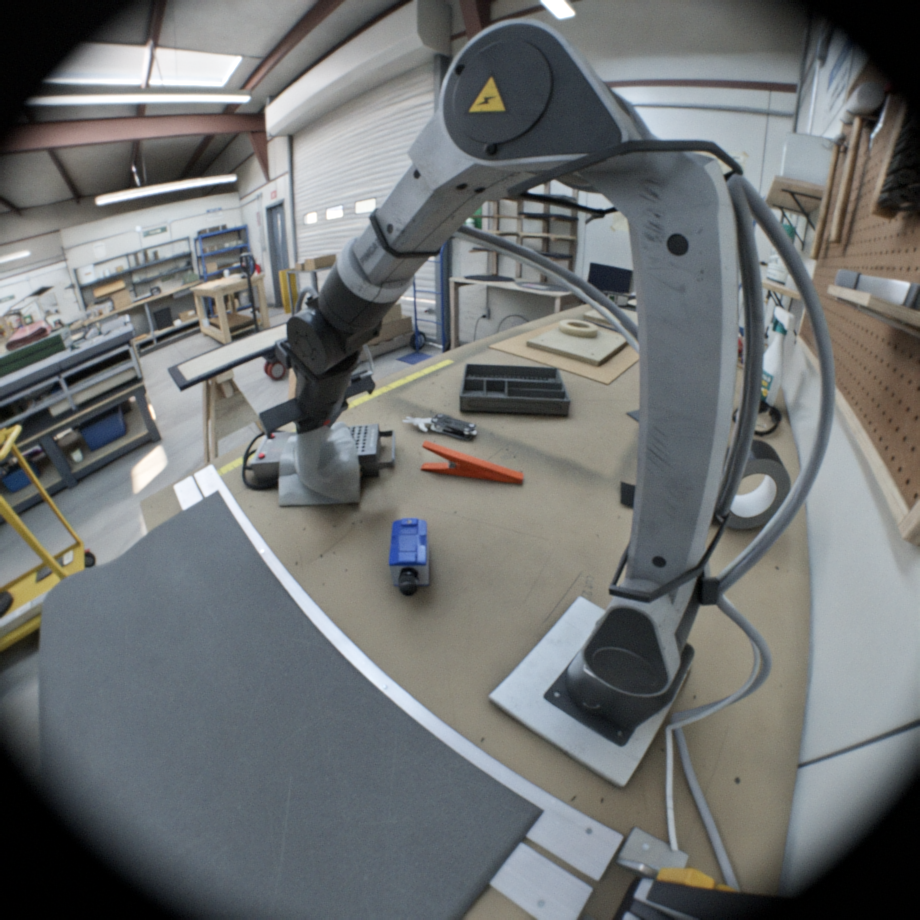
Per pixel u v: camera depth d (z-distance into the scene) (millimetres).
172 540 402
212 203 5208
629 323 233
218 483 516
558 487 530
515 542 444
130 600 317
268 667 281
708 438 120
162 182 6003
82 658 224
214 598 338
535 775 215
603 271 2374
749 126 1241
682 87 1342
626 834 161
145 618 301
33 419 1592
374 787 199
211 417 1516
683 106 1401
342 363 339
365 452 526
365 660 305
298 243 4694
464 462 536
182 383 1256
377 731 243
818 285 607
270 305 6292
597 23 1358
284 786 188
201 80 2525
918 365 197
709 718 232
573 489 526
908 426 202
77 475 1735
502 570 408
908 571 168
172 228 4807
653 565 161
